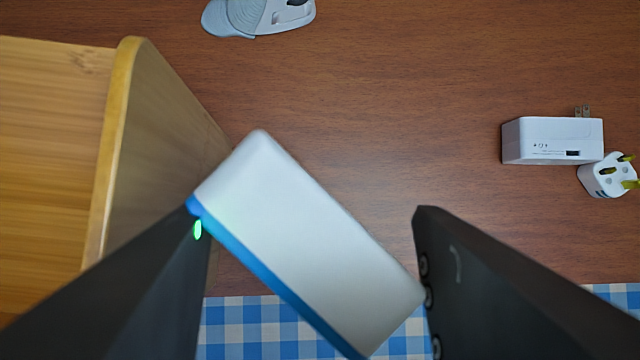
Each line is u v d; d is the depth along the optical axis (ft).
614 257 1.535
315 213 0.418
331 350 1.460
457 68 1.555
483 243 0.371
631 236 1.544
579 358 0.221
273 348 1.450
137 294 0.253
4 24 1.478
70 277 0.803
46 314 0.228
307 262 0.420
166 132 0.713
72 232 0.767
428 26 1.561
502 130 1.519
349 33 1.543
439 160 1.526
